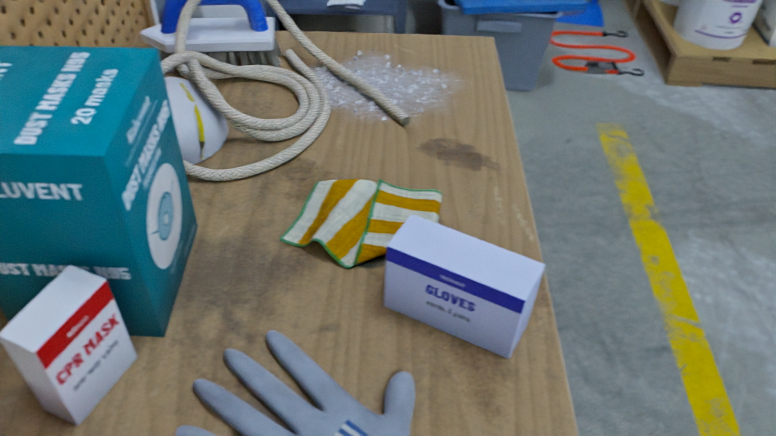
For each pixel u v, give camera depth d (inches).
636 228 77.55
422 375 22.21
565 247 75.18
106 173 17.58
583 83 97.29
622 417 61.24
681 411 61.79
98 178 17.71
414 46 35.77
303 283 24.65
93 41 31.19
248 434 20.18
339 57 34.82
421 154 29.72
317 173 28.69
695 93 96.85
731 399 62.77
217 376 21.96
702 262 74.36
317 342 22.96
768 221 79.22
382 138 30.40
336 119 31.25
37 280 20.89
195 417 20.97
